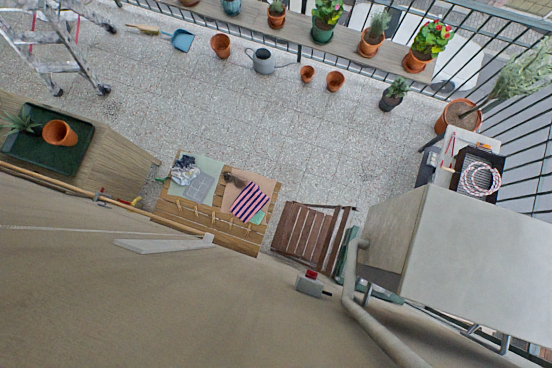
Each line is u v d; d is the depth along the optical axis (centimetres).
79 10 239.7
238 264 123.3
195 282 66.4
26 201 95.4
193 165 186.5
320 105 272.9
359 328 77.9
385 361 55.8
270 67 268.2
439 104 272.8
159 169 264.2
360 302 128.1
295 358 42.0
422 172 247.6
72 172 172.0
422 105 272.7
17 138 178.7
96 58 280.9
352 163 264.5
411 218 80.3
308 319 68.5
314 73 265.0
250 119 271.0
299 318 66.5
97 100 274.4
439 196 76.2
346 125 269.9
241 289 76.0
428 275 73.2
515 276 73.1
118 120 271.3
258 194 184.0
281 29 216.3
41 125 179.9
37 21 287.1
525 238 74.5
